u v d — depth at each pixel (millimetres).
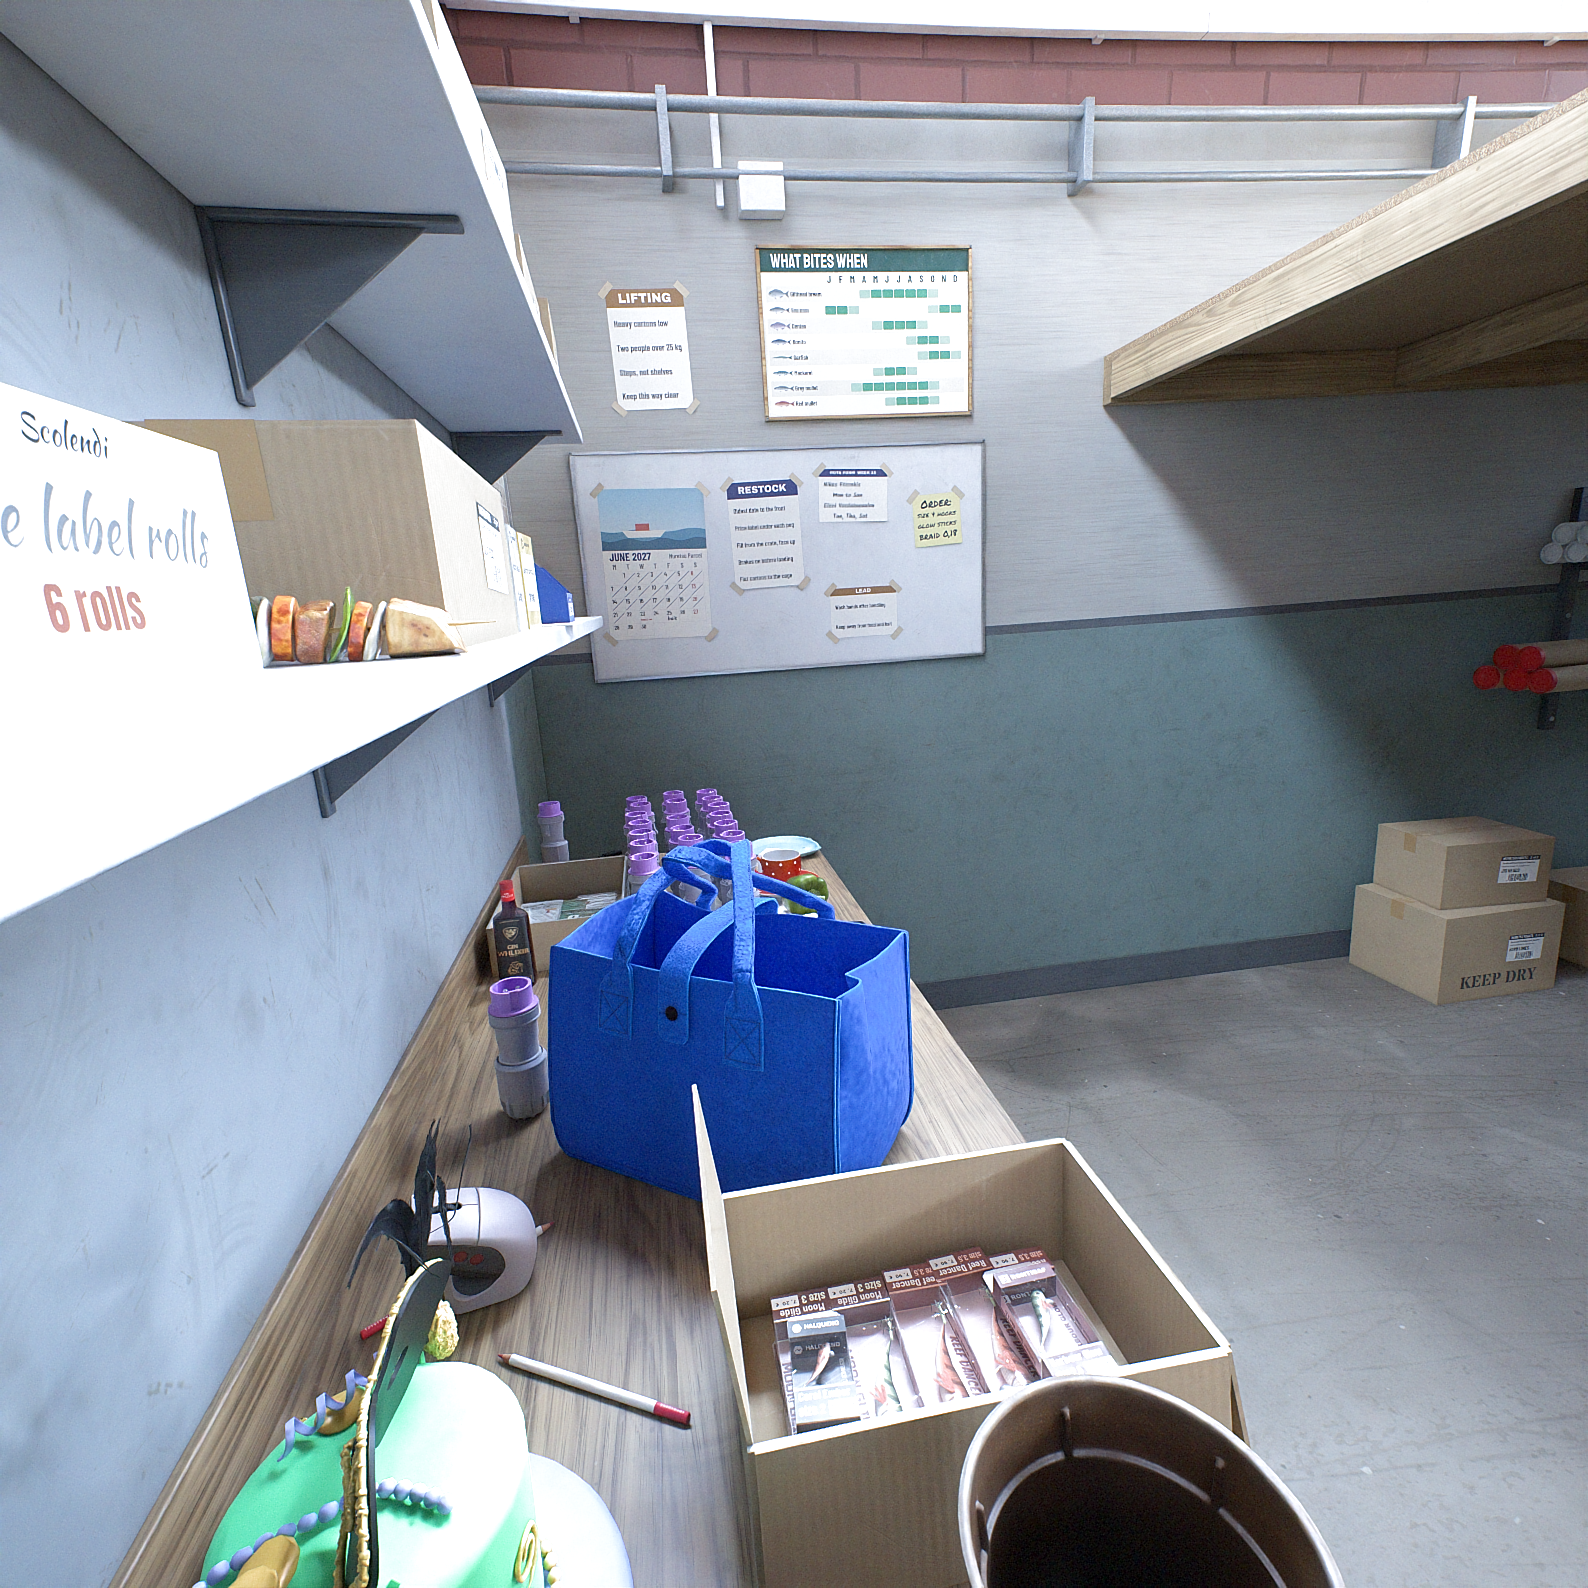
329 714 257
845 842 2765
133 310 616
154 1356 531
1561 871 3194
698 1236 809
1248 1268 1810
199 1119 594
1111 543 2703
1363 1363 1594
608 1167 909
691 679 2567
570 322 2309
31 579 200
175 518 257
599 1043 885
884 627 2625
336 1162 807
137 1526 508
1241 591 2814
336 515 451
